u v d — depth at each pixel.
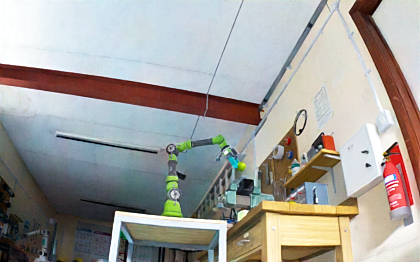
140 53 2.694
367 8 1.615
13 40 2.462
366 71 1.511
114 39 2.544
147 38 2.544
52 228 6.862
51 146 4.217
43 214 6.096
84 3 2.195
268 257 1.216
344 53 1.789
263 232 1.315
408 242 1.026
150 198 5.764
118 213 1.408
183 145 1.911
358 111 1.586
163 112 3.445
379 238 1.220
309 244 1.304
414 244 0.987
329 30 2.004
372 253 1.238
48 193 6.035
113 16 2.329
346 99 1.723
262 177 2.838
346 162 1.514
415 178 1.060
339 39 1.861
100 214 6.963
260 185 2.852
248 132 3.580
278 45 2.568
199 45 2.609
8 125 3.763
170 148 1.893
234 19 2.358
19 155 4.528
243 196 1.478
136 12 2.304
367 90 1.520
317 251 1.522
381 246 1.190
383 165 1.244
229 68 2.838
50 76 2.863
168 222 1.419
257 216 1.400
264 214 1.346
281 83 2.803
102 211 6.735
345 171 1.508
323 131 1.947
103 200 6.054
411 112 1.195
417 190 1.050
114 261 1.272
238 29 2.444
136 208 6.204
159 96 3.066
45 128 3.799
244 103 3.257
